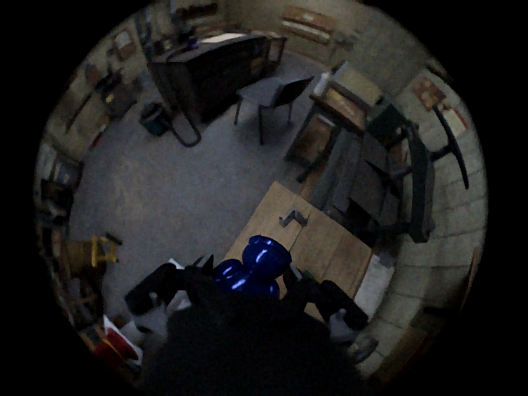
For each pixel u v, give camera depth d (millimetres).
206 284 73
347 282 363
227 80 1151
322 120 1329
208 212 1242
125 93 1085
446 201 226
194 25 1068
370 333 290
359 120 620
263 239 135
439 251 200
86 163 1112
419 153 243
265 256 121
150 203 1186
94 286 760
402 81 582
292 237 377
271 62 1669
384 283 366
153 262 1068
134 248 1060
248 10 1025
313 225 390
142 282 56
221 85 1145
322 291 92
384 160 476
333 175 572
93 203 1042
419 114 454
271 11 987
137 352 165
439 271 157
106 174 1158
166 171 1274
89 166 1118
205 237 1192
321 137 1301
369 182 432
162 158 1298
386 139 633
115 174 1182
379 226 372
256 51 1010
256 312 61
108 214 1071
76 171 879
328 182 561
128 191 1172
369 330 308
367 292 354
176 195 1238
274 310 54
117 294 863
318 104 673
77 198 967
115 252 997
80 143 891
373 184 433
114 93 877
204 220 1223
